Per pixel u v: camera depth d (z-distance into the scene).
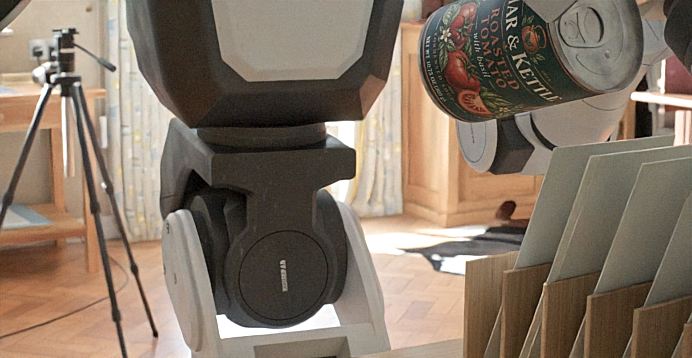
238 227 0.980
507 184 5.626
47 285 4.330
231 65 0.901
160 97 1.013
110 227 5.152
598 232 0.603
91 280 4.416
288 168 0.958
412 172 5.684
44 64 4.902
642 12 0.771
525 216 5.652
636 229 0.568
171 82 0.918
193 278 0.961
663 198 0.568
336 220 1.020
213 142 0.977
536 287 0.635
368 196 5.614
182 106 0.927
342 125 5.881
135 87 4.998
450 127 5.362
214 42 0.893
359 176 5.596
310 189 0.969
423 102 5.541
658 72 5.484
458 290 4.289
